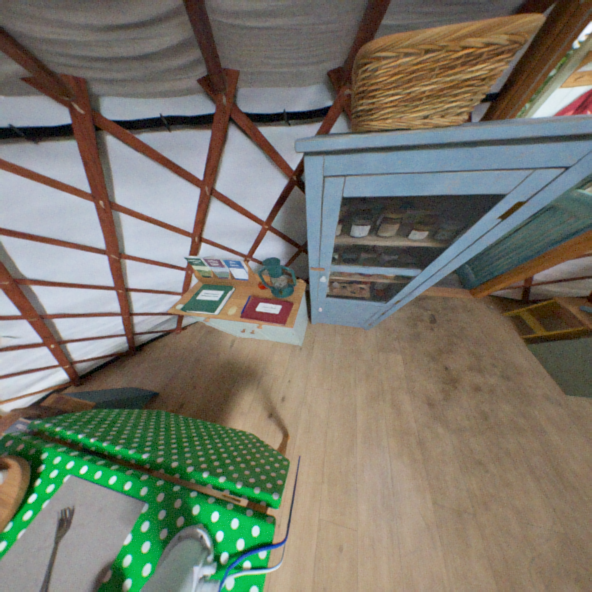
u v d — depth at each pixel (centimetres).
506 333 132.9
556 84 135.8
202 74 43.0
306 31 36.6
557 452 84.9
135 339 132.4
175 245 87.1
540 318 139.8
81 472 43.9
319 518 74.9
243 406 107.9
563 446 86.3
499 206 35.0
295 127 58.2
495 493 76.9
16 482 40.6
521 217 36.4
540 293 139.3
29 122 43.2
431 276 60.5
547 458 83.6
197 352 137.5
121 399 93.5
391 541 69.6
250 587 31.3
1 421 67.7
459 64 21.3
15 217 56.2
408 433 93.6
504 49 20.1
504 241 141.8
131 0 28.4
